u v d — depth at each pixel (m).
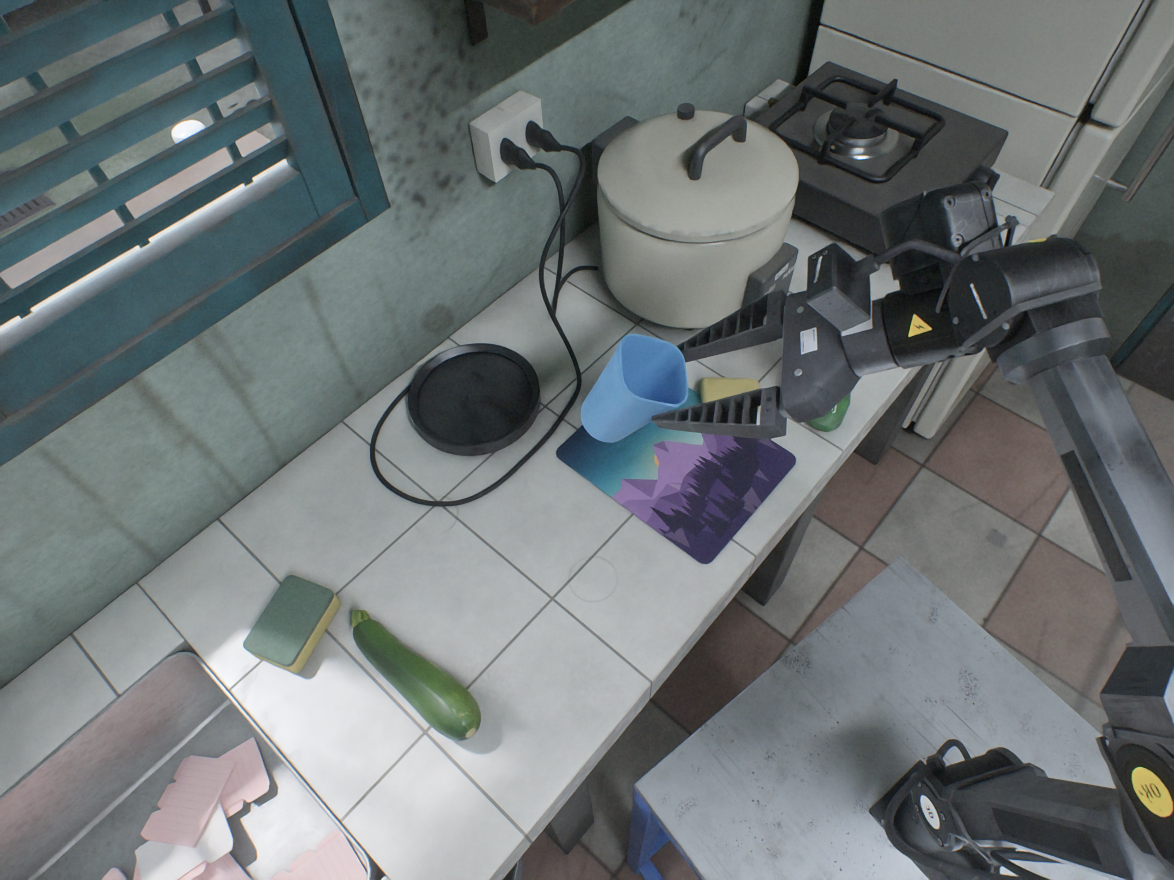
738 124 0.952
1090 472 0.402
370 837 0.756
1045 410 0.423
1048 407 0.420
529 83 0.972
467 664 0.851
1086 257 0.424
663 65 1.172
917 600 0.868
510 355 1.078
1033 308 0.414
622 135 1.039
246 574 0.921
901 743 0.782
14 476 0.732
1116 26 1.096
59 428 0.740
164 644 0.875
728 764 0.776
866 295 0.512
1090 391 0.411
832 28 1.387
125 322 0.732
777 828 0.742
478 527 0.947
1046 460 1.904
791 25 1.410
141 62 0.626
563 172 1.128
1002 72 1.237
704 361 1.084
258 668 0.856
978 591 1.717
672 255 0.967
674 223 0.939
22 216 2.560
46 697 0.845
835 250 0.502
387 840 0.754
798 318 0.581
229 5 0.650
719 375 1.069
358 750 0.803
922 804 0.646
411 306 1.033
